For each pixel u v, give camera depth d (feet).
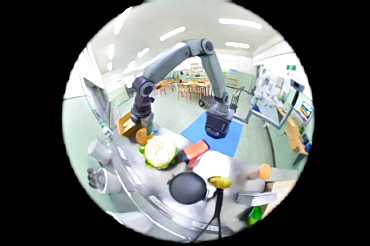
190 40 0.371
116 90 10.946
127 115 1.955
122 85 11.946
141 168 0.854
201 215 0.276
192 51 0.455
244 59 8.424
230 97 9.536
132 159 0.965
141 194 0.360
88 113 0.723
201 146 0.680
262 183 0.356
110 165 0.522
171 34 4.511
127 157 0.979
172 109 7.654
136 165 0.882
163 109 7.861
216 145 1.635
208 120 1.765
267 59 2.595
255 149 3.000
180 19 1.802
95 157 0.320
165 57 0.372
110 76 7.949
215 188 0.597
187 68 17.386
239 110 6.603
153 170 0.857
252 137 3.764
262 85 5.121
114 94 10.802
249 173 0.613
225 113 1.407
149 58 13.183
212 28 3.086
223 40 5.606
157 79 0.484
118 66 8.168
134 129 1.478
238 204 0.276
